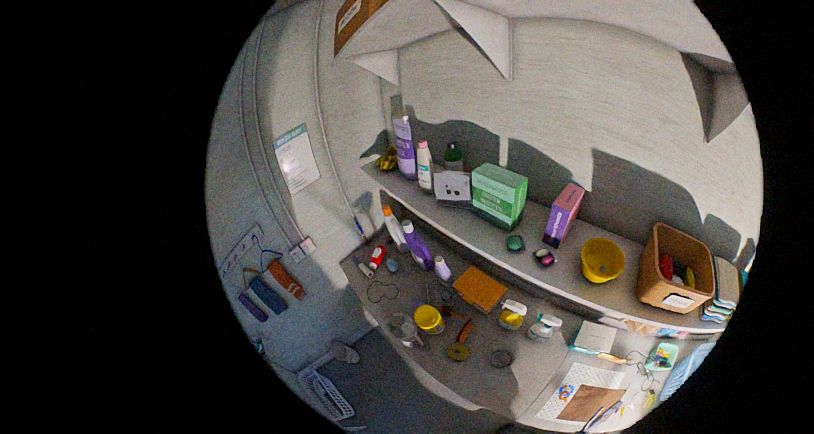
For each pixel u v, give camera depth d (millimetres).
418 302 777
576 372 426
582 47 299
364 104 801
